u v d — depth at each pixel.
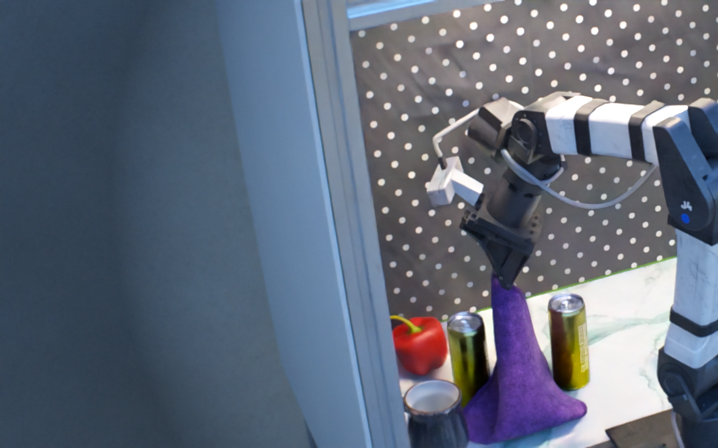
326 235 1.311
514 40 1.974
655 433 1.783
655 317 2.109
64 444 2.122
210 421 2.224
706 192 1.518
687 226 1.550
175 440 2.210
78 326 2.053
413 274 2.064
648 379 1.968
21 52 1.845
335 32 1.211
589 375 1.958
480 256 2.101
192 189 2.047
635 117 1.567
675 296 1.642
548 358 2.025
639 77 2.089
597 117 1.613
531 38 1.984
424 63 1.929
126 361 2.113
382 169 1.970
